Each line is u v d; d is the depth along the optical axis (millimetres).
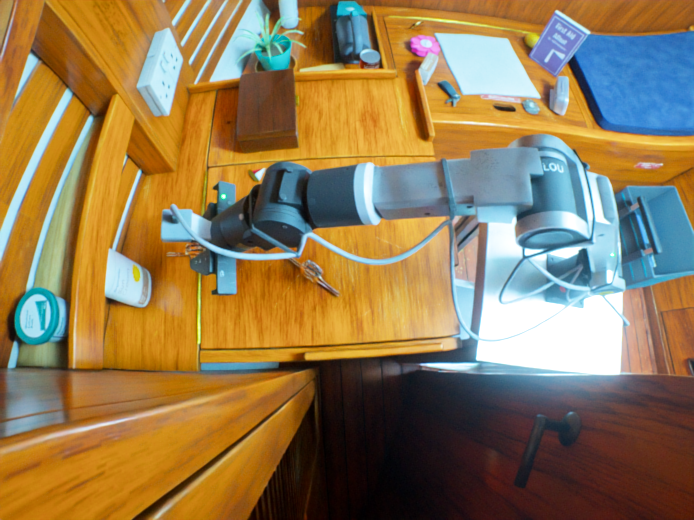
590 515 267
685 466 212
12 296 359
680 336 1203
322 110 707
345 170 322
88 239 379
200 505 106
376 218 328
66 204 424
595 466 285
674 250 1171
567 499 302
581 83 1012
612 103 955
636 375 278
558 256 591
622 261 1176
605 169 1156
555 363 547
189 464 105
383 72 709
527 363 547
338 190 317
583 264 467
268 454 241
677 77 993
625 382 290
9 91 161
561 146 277
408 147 688
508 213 284
